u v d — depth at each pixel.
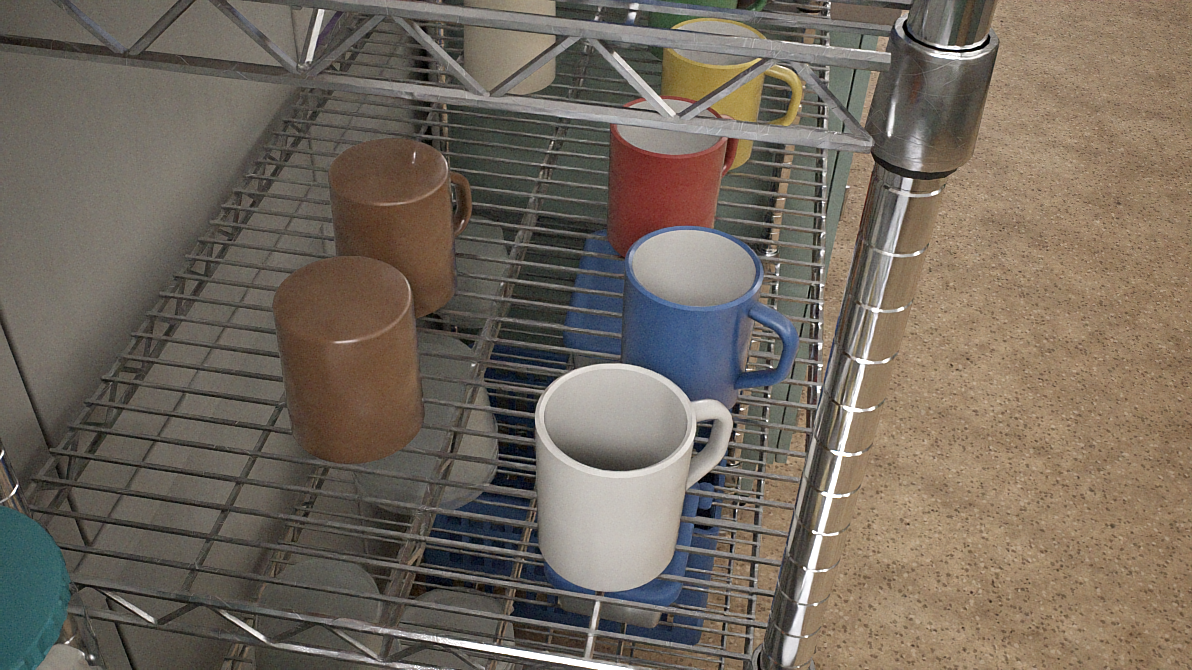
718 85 0.889
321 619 0.615
